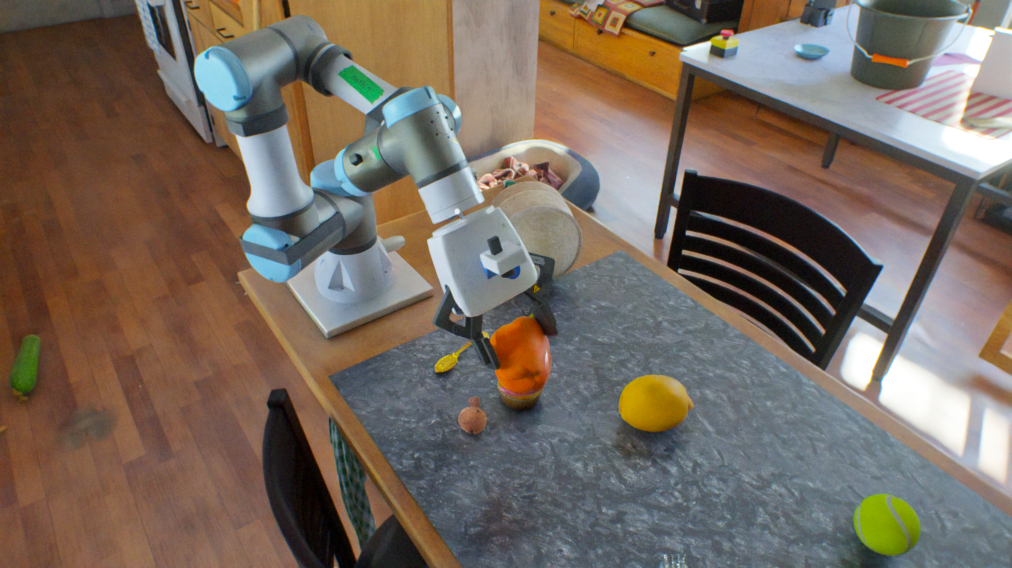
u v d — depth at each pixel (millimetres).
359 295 1132
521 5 3067
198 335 2458
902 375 2324
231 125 885
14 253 2846
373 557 1114
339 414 969
